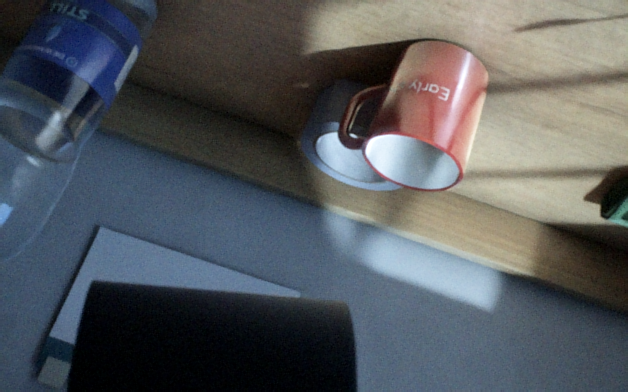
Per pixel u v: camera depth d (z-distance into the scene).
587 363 0.811
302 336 0.058
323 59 0.735
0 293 0.801
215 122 0.876
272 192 0.867
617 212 0.742
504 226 0.846
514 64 0.653
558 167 0.755
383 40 0.683
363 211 0.843
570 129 0.701
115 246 0.823
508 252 0.834
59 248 0.825
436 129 0.617
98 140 0.880
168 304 0.059
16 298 0.800
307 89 0.785
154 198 0.855
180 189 0.862
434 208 0.850
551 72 0.647
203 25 0.752
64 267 0.817
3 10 0.851
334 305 0.062
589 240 0.846
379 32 0.676
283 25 0.712
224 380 0.055
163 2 0.743
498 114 0.717
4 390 0.762
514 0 0.594
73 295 0.799
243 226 0.848
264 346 0.057
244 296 0.062
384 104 0.647
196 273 0.816
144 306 0.059
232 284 0.814
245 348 0.057
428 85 0.634
